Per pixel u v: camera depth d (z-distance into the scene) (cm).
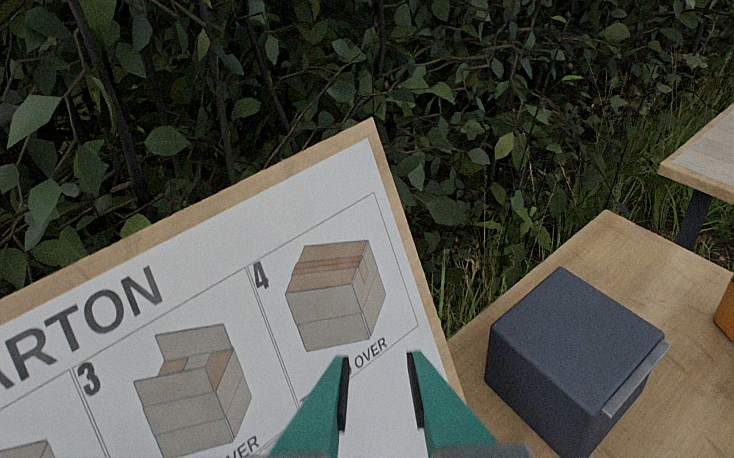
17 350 21.3
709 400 43.4
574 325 42.3
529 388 41.5
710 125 78.9
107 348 23.0
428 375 12.9
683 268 55.9
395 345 30.4
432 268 114.1
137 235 23.9
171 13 66.4
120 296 23.3
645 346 39.7
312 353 27.8
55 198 38.4
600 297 44.3
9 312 21.3
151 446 23.6
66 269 22.4
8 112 64.0
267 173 27.2
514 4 108.5
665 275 55.4
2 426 20.9
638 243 60.0
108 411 22.8
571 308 43.7
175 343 24.4
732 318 46.8
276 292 27.0
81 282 22.7
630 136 131.3
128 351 23.4
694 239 80.0
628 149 174.3
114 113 48.1
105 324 23.0
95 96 99.7
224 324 25.6
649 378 45.8
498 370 44.7
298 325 27.5
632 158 175.4
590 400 36.7
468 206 152.7
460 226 155.2
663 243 59.4
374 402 29.5
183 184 75.3
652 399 44.2
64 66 81.9
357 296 29.3
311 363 27.7
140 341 23.6
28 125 42.3
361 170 29.9
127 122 167.3
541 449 42.0
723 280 53.8
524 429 43.6
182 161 149.2
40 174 140.1
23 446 21.2
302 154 28.2
